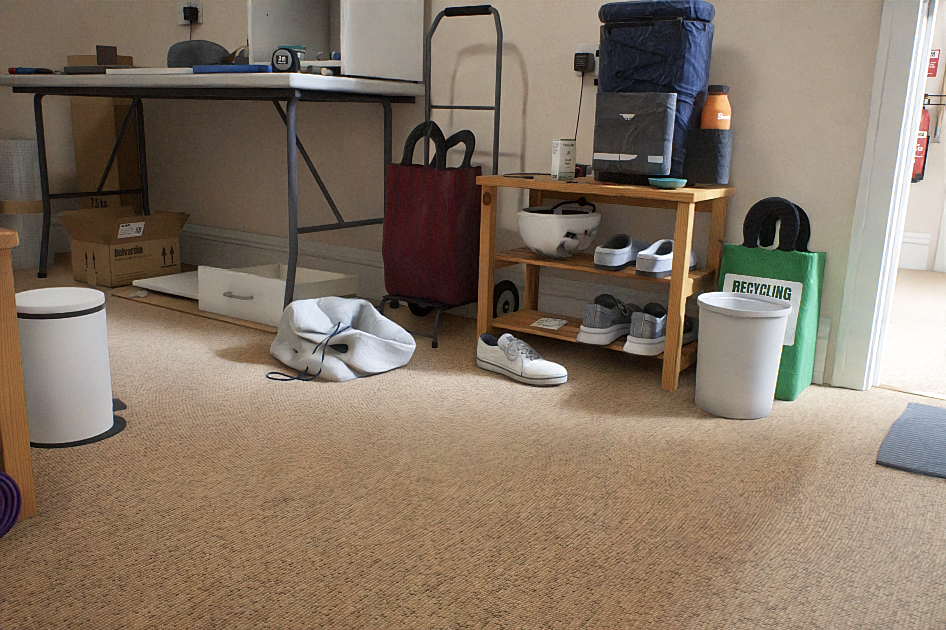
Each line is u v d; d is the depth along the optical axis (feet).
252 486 4.625
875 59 6.237
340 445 5.240
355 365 6.505
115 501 4.398
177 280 9.556
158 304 8.799
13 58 11.011
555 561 3.933
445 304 7.604
